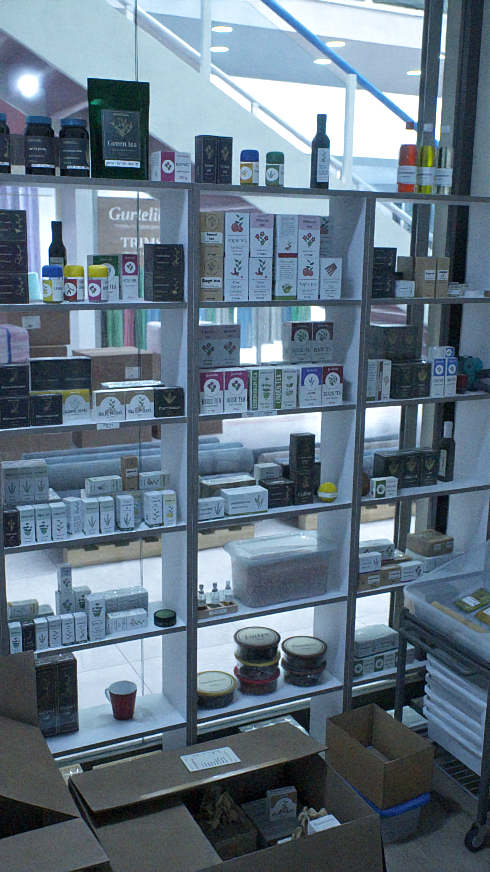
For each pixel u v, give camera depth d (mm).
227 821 2540
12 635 2473
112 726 2741
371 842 2285
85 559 5066
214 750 2541
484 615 2868
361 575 2971
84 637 2565
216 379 2588
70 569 2582
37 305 2298
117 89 2348
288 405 2706
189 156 2408
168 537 2779
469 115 3093
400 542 3638
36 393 2421
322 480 3036
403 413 3547
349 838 2256
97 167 2357
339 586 2993
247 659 2913
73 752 2621
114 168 2350
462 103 3083
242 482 2796
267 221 2550
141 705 2868
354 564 2934
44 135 2231
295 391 2706
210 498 2682
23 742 2348
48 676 2631
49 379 2435
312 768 2603
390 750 2969
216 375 2586
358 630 3159
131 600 2711
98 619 2571
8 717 2457
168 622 2680
